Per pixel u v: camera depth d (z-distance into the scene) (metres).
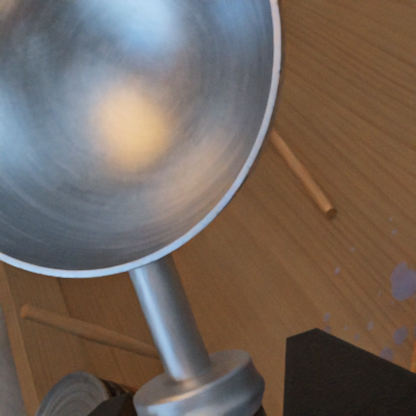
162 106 0.095
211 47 0.090
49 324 0.413
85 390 0.406
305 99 0.544
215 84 0.090
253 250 0.518
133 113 0.096
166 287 0.074
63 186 0.092
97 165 0.095
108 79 0.097
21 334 0.581
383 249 0.433
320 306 0.451
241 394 0.071
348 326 0.429
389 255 0.428
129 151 0.095
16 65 0.094
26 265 0.077
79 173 0.094
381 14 0.521
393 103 0.476
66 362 0.591
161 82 0.095
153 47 0.095
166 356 0.074
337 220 0.470
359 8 0.541
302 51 0.571
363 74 0.509
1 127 0.093
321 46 0.556
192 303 0.544
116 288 0.627
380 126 0.476
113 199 0.091
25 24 0.093
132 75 0.097
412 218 0.427
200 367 0.074
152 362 0.550
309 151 0.517
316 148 0.513
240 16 0.083
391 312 0.411
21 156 0.093
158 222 0.085
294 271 0.480
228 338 0.500
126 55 0.096
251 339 0.483
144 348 0.462
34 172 0.093
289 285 0.478
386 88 0.486
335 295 0.446
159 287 0.074
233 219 0.549
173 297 0.074
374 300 0.423
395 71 0.487
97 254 0.081
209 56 0.090
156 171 0.092
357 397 0.064
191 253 0.570
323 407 0.064
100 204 0.091
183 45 0.093
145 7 0.093
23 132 0.094
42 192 0.091
